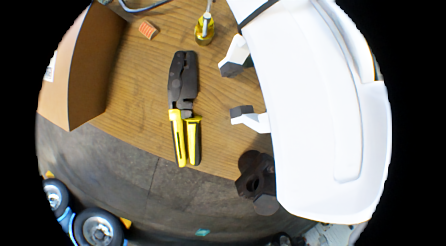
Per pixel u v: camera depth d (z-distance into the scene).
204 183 1.489
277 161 0.070
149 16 0.143
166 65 0.193
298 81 0.050
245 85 0.227
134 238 2.304
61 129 0.868
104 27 0.095
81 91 0.113
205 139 0.265
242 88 0.229
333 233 3.461
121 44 0.156
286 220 2.778
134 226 1.927
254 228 2.514
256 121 0.089
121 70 0.179
